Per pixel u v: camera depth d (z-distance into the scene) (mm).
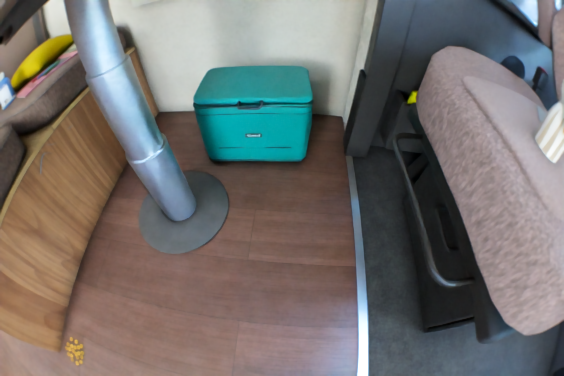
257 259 608
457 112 250
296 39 710
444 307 407
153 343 467
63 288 482
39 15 414
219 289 559
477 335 204
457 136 250
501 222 175
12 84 406
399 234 645
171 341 475
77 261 558
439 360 427
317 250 623
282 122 653
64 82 436
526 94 294
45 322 374
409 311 515
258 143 722
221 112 625
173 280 567
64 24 556
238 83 633
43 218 431
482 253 200
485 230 199
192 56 776
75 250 553
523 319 133
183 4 604
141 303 524
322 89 868
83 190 592
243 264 599
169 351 460
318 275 582
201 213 675
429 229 523
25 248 357
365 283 563
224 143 722
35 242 396
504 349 392
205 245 629
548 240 120
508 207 168
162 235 634
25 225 364
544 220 131
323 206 704
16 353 291
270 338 491
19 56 424
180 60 789
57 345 391
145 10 605
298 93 603
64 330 439
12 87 374
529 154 169
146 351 452
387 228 658
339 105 921
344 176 771
